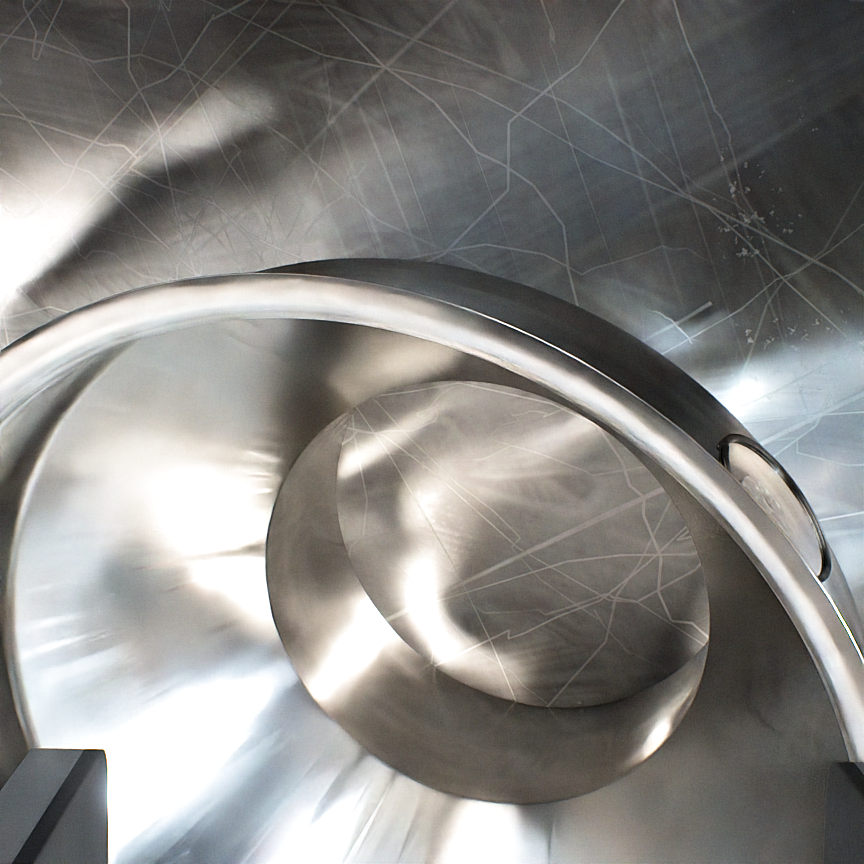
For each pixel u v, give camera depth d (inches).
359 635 13.03
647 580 12.65
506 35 11.65
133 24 12.38
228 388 10.91
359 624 13.09
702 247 11.74
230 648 12.02
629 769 11.78
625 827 11.62
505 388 12.48
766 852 10.71
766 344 11.84
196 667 11.92
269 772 12.09
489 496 12.79
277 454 11.58
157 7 12.29
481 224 12.13
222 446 11.31
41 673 11.40
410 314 8.34
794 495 9.08
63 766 7.06
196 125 12.49
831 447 11.94
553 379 8.26
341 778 12.20
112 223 12.93
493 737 12.84
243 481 11.60
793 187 11.45
